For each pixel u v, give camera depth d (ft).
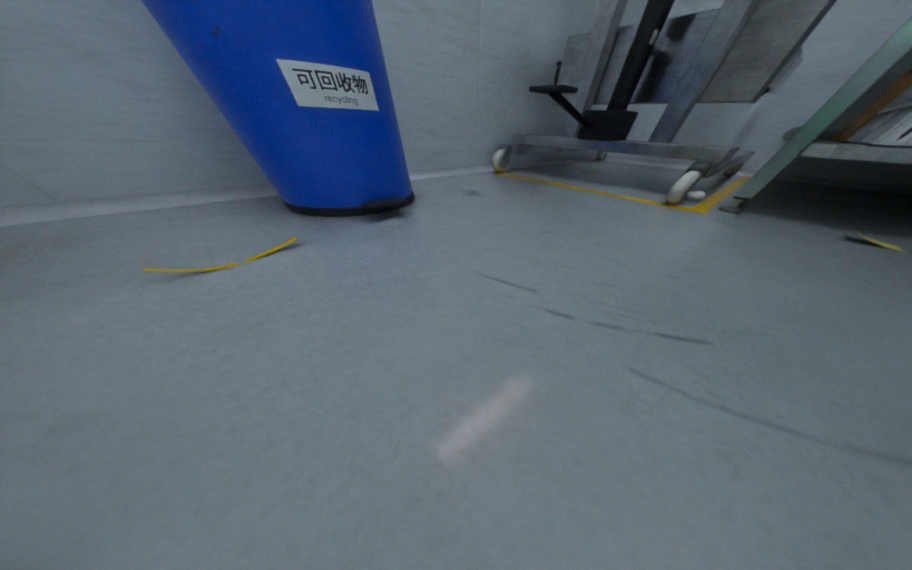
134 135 1.518
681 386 0.658
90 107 1.369
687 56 2.162
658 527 0.423
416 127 2.564
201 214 1.652
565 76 2.871
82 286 0.944
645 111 4.359
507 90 2.960
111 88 1.372
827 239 1.630
